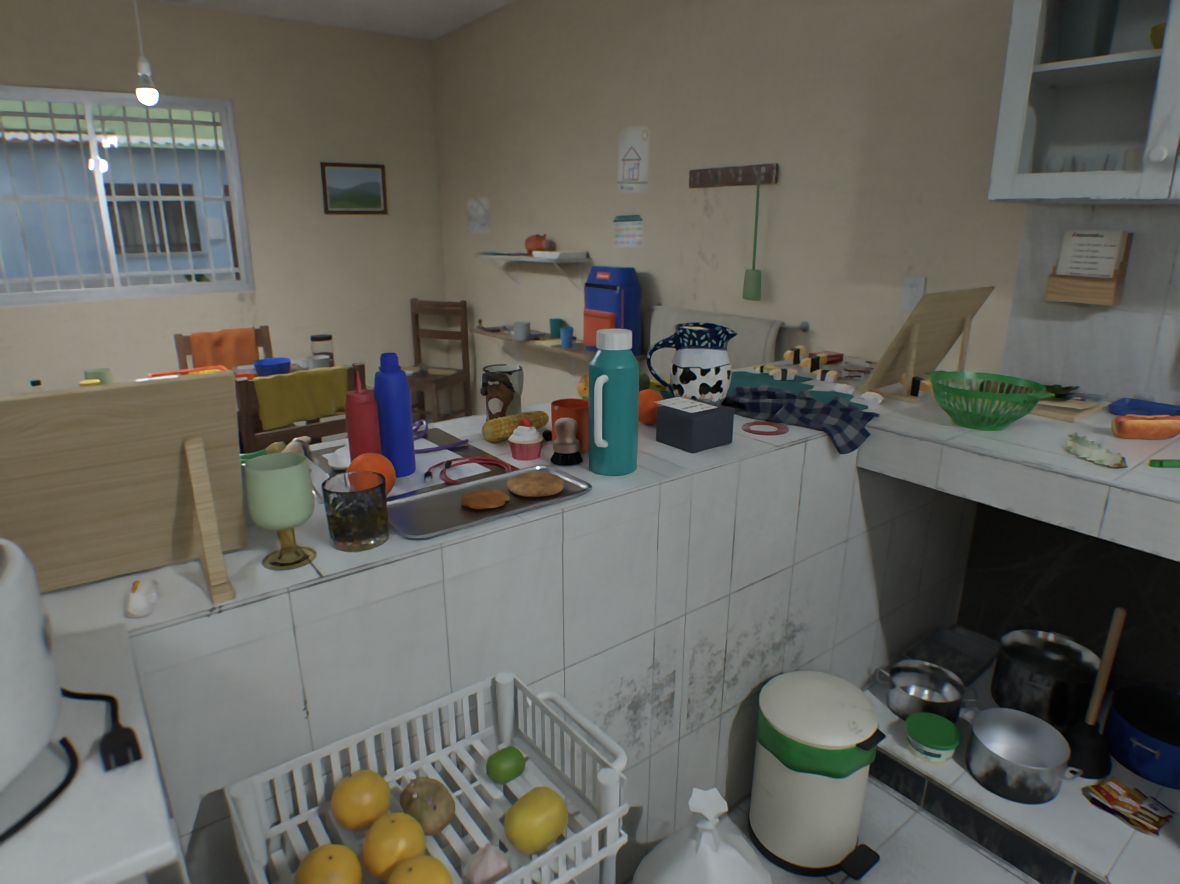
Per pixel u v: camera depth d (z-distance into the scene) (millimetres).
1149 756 1586
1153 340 1714
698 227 2870
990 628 2187
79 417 713
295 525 909
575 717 979
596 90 3212
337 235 4291
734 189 2687
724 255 2787
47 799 502
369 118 4238
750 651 1562
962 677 1997
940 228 2092
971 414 1513
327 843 855
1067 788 1587
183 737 840
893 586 1931
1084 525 1276
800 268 2516
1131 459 1349
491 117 3959
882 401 1804
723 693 1537
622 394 1220
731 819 1643
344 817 850
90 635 725
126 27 3407
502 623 1106
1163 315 1688
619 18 3007
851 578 1769
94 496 786
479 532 1036
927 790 1645
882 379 1885
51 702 538
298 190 4092
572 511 1137
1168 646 1799
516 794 935
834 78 2272
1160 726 1761
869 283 2312
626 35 2993
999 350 2020
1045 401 1748
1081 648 1873
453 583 1031
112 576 879
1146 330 1722
